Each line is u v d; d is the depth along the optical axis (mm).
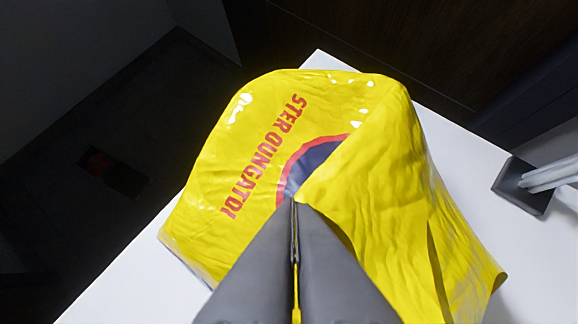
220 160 277
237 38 1102
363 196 177
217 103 1343
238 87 1373
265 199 262
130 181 1134
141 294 306
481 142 351
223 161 276
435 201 215
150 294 305
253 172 271
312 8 874
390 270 166
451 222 214
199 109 1336
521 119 546
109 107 1377
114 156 1262
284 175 268
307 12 903
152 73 1447
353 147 192
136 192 1112
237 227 262
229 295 74
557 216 310
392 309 68
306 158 276
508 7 525
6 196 1217
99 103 1378
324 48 986
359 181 180
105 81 1343
